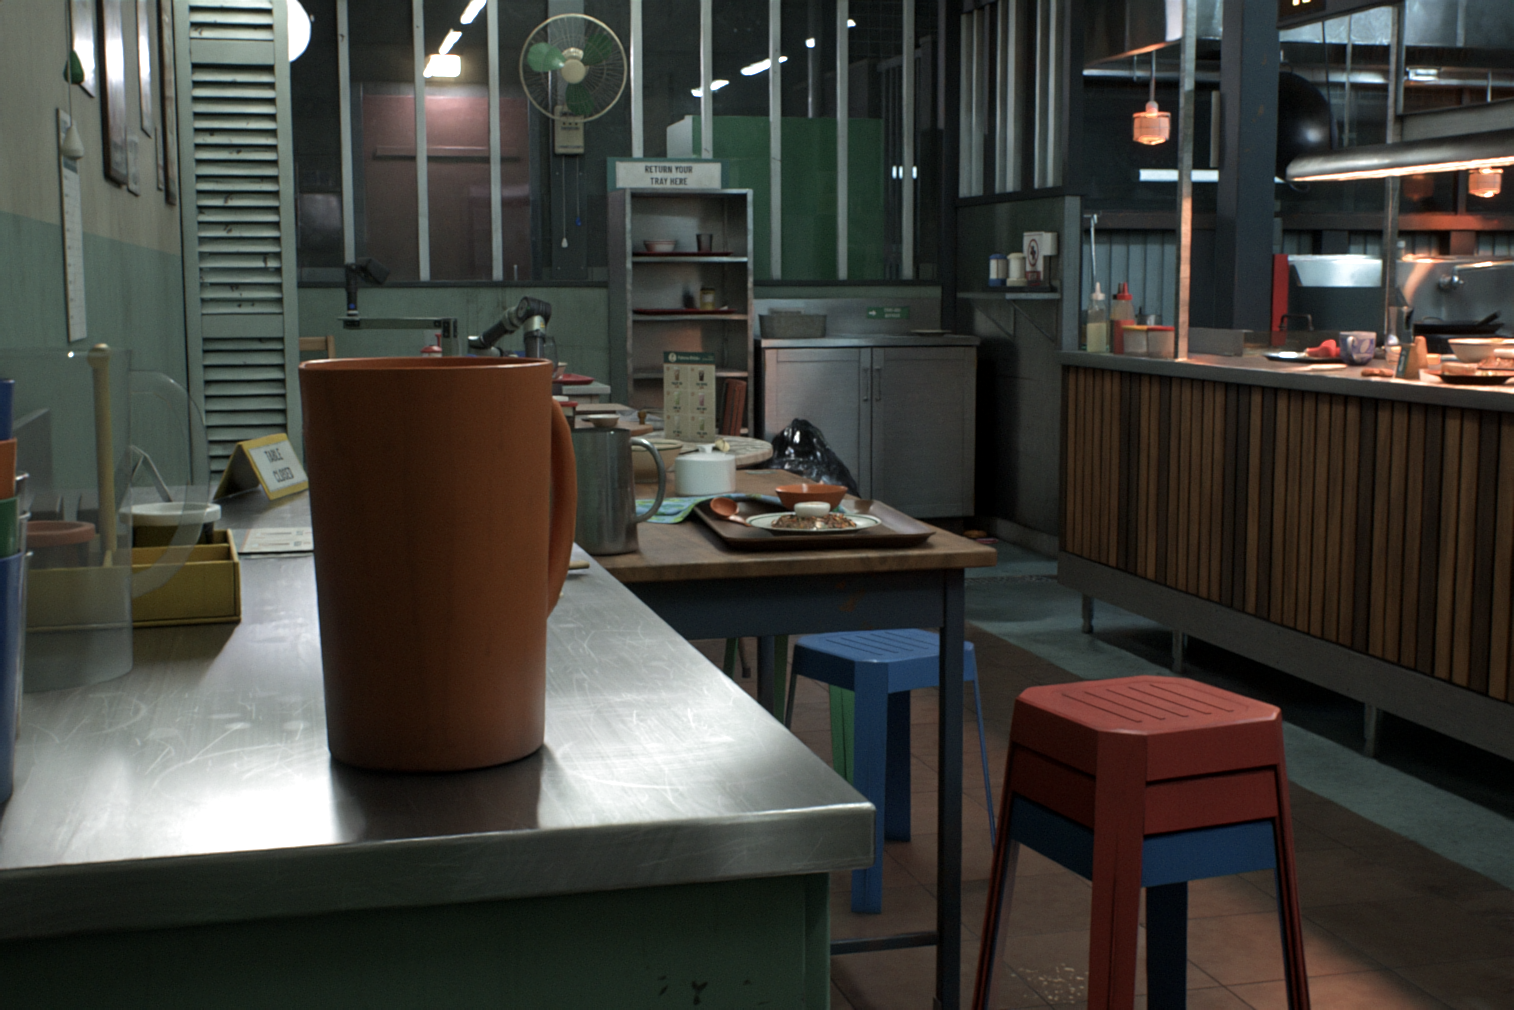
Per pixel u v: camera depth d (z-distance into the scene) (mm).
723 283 8183
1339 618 4401
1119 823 2259
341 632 862
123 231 3374
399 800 828
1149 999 2667
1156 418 5265
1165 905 2623
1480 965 3071
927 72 8483
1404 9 5204
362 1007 784
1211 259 8774
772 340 7748
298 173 10043
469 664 865
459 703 866
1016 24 7732
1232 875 3537
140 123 3916
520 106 10260
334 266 10149
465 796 834
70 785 854
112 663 1125
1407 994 2948
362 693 866
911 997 2942
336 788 847
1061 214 7314
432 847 771
